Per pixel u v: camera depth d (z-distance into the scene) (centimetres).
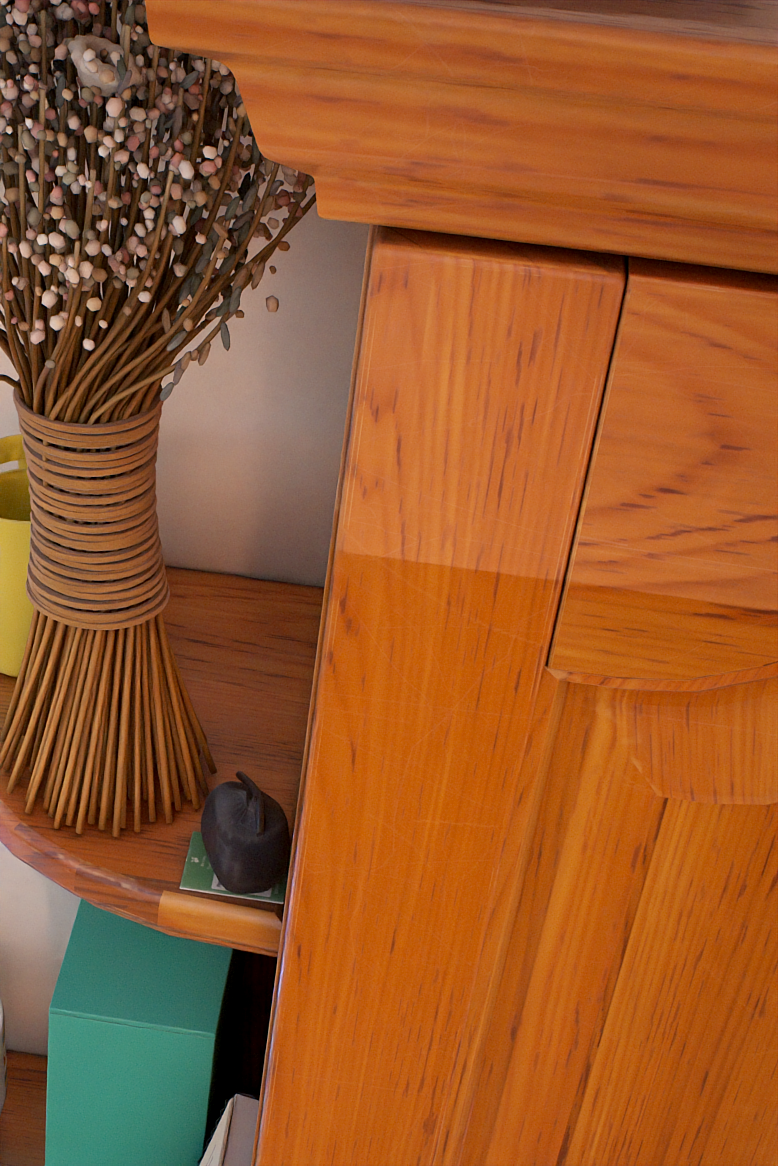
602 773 57.7
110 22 69.2
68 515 74.2
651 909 60.0
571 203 46.6
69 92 61.9
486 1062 66.2
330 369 86.9
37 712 78.8
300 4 41.6
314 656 89.1
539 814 59.3
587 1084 65.0
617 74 41.4
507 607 54.0
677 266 48.1
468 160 45.4
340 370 86.8
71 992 89.8
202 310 70.9
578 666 54.8
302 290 84.8
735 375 48.7
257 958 108.7
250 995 110.6
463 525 52.7
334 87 44.4
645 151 44.3
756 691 55.3
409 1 41.5
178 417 89.7
